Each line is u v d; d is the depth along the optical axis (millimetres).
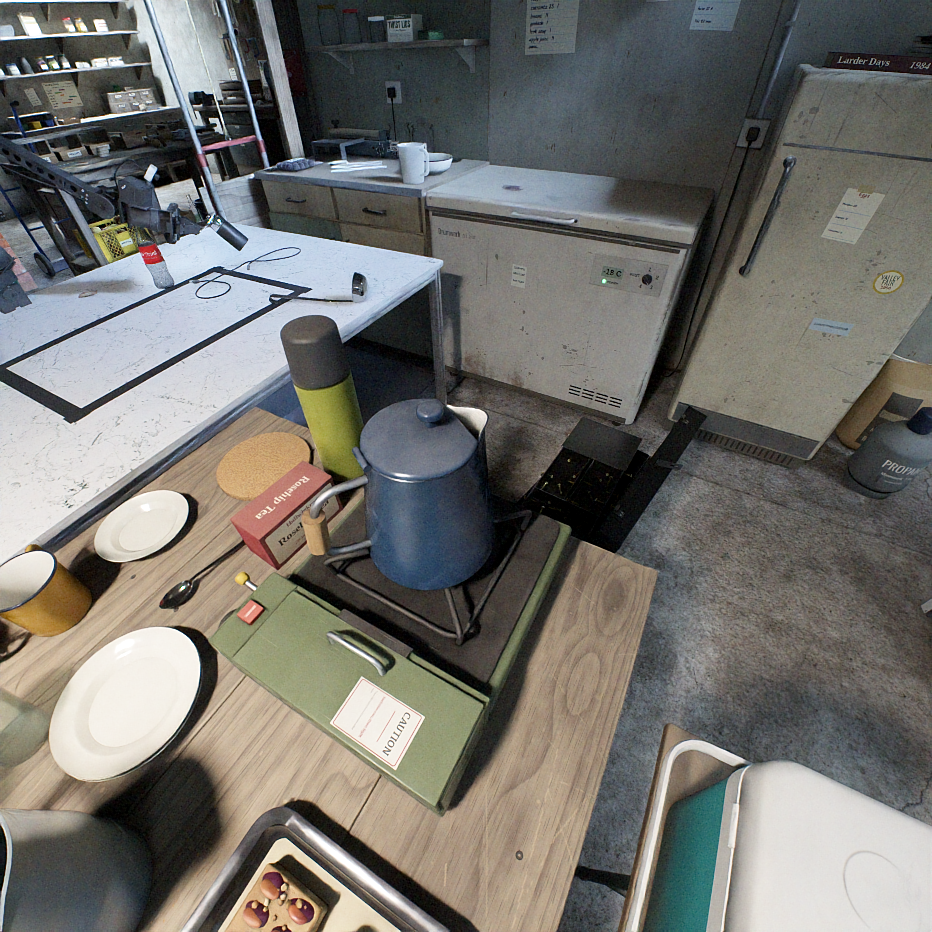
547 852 373
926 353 1651
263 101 4579
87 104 5083
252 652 409
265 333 1150
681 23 1417
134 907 332
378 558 443
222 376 1006
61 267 3566
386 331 2247
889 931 325
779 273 1299
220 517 650
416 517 378
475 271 1748
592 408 1893
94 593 562
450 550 410
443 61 1842
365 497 415
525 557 515
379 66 1980
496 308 1811
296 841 377
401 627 457
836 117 1029
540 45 1642
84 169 2707
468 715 368
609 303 1562
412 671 395
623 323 1584
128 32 4991
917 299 1168
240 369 1026
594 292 1564
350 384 577
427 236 1803
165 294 1356
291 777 416
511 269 1666
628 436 1489
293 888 338
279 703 465
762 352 1466
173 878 361
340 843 380
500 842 378
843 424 1789
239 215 2080
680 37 1441
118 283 1437
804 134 1078
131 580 575
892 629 1248
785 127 1090
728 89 1467
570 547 601
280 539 564
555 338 1764
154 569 587
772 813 387
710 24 1382
